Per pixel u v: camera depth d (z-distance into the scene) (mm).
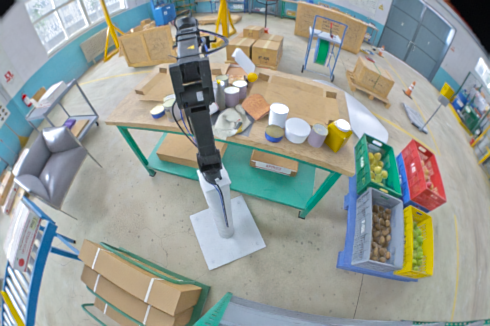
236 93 843
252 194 1404
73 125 1969
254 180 1438
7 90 1138
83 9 1775
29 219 651
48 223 737
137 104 992
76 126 1889
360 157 1428
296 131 753
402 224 1043
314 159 783
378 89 2023
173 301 770
